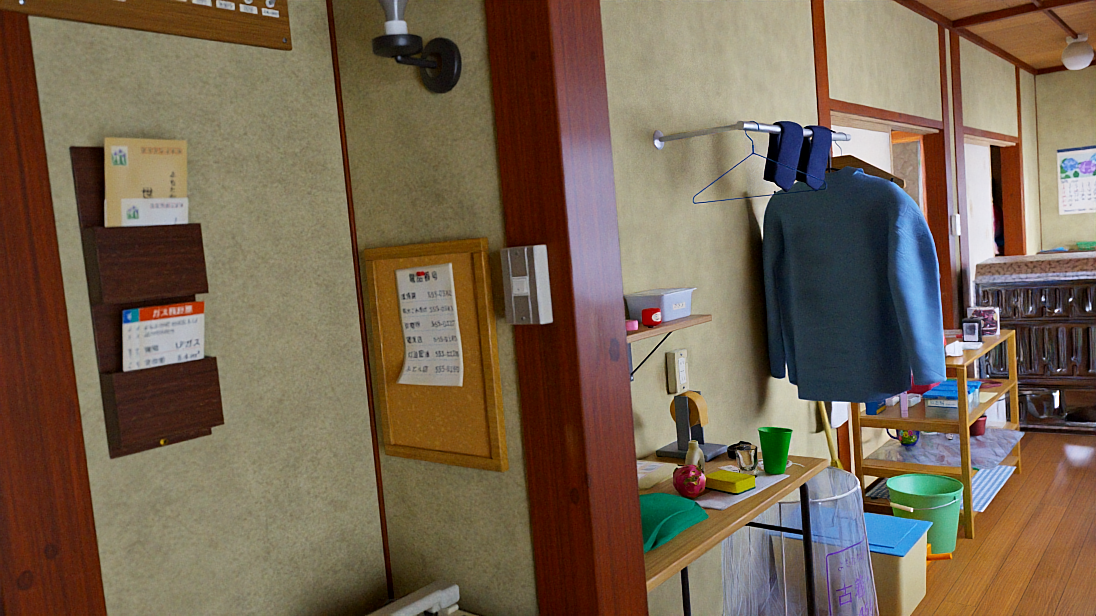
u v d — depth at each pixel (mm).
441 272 1430
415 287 1476
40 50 1177
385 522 1627
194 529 1338
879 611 2690
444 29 1379
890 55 4119
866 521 2895
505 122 1308
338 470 1554
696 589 2566
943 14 4753
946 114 4878
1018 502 3658
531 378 1336
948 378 4174
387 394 1555
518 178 1305
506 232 1333
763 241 2881
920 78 4510
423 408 1501
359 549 1588
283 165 1475
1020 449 4432
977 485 3650
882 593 2673
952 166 4994
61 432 1182
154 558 1288
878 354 2698
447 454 1465
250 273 1422
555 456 1322
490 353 1370
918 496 3134
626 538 1361
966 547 3227
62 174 1196
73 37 1211
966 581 2936
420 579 1583
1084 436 4568
